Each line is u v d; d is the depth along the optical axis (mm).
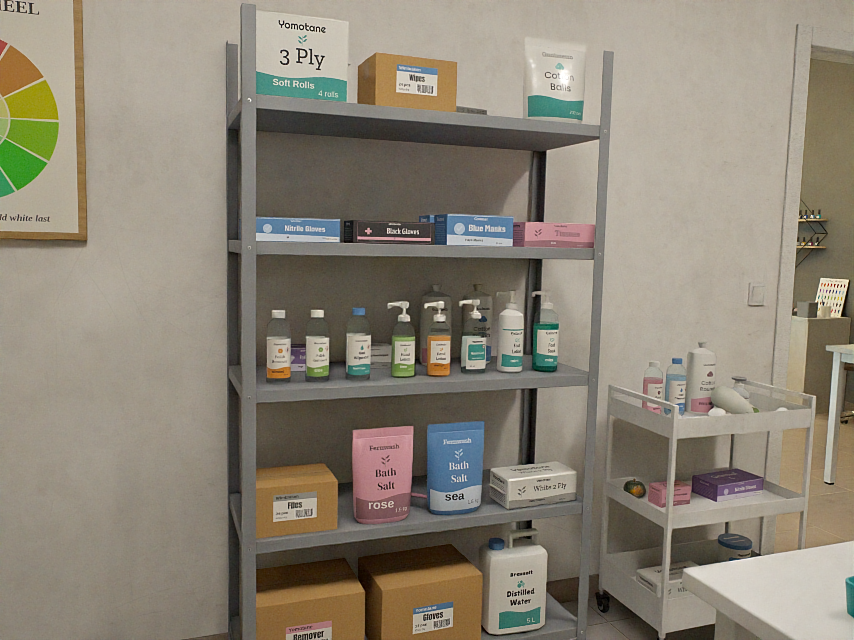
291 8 2094
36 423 1973
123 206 1994
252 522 1807
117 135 1971
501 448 2475
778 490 2523
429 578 2038
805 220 5993
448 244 1938
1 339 1924
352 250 1828
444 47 2263
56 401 1985
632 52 2496
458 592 2051
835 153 5866
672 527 2228
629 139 2527
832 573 938
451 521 2001
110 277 2000
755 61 2678
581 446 2586
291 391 1811
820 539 3246
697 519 2259
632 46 2493
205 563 2169
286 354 1858
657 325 2646
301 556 2269
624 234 2559
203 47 2023
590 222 2506
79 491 2028
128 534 2085
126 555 2089
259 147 2102
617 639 2383
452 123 1886
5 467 1958
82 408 2009
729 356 2776
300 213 2161
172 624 2153
